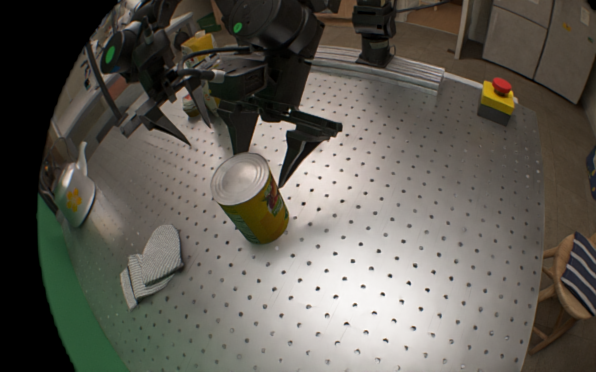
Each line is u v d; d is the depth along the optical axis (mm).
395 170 407
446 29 2459
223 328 295
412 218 364
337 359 276
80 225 391
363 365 272
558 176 1320
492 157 417
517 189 382
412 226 358
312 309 308
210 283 326
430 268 327
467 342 276
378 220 365
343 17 2274
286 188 399
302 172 413
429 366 266
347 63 531
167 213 388
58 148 1382
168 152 469
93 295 303
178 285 324
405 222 361
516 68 1874
